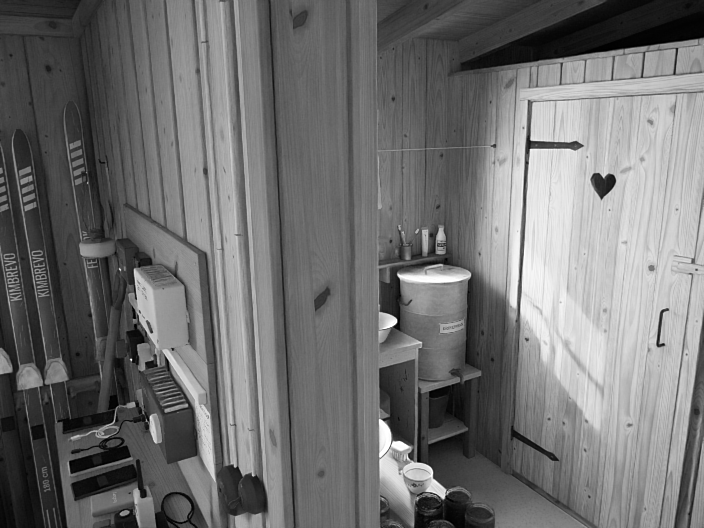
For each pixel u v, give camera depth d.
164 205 1.239
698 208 1.979
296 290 0.674
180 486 1.352
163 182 1.195
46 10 1.959
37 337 2.285
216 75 0.794
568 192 2.444
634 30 2.793
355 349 0.721
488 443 3.132
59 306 2.306
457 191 3.072
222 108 0.791
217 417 1.035
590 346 2.452
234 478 0.950
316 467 0.740
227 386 0.965
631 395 2.309
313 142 0.647
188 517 1.231
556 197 2.503
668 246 2.091
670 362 2.144
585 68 2.298
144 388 1.291
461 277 2.869
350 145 0.664
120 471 1.400
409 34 2.428
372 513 0.806
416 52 2.899
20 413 2.311
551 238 2.558
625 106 2.164
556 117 2.446
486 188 2.879
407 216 3.076
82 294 2.337
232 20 0.723
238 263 0.799
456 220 3.112
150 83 1.177
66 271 2.290
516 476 2.986
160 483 1.365
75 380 2.230
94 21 1.745
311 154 0.649
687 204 2.010
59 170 2.206
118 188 1.778
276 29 0.600
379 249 3.009
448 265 3.119
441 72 2.999
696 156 1.961
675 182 2.036
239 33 0.697
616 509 2.448
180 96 0.978
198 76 0.882
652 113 2.076
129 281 1.486
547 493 2.844
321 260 0.683
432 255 3.132
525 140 2.596
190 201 1.015
